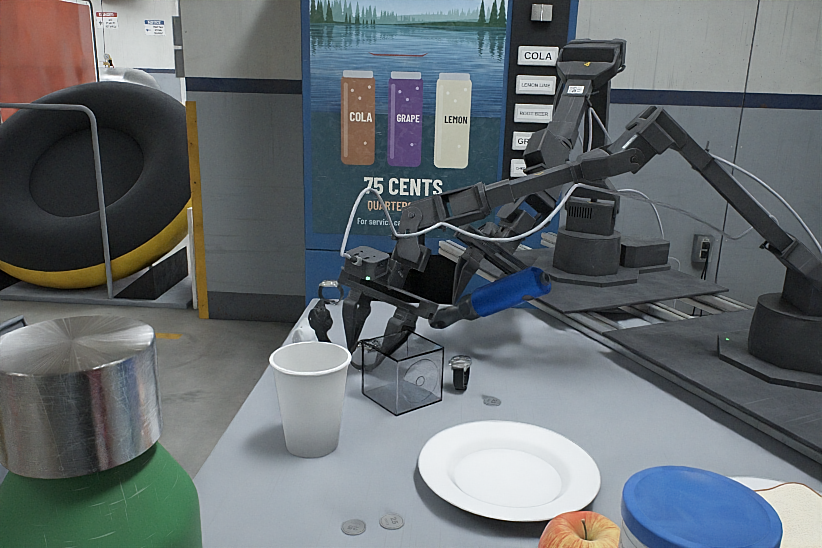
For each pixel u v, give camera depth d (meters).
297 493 0.701
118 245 3.364
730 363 0.953
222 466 0.744
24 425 0.271
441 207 0.952
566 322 1.197
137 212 3.407
